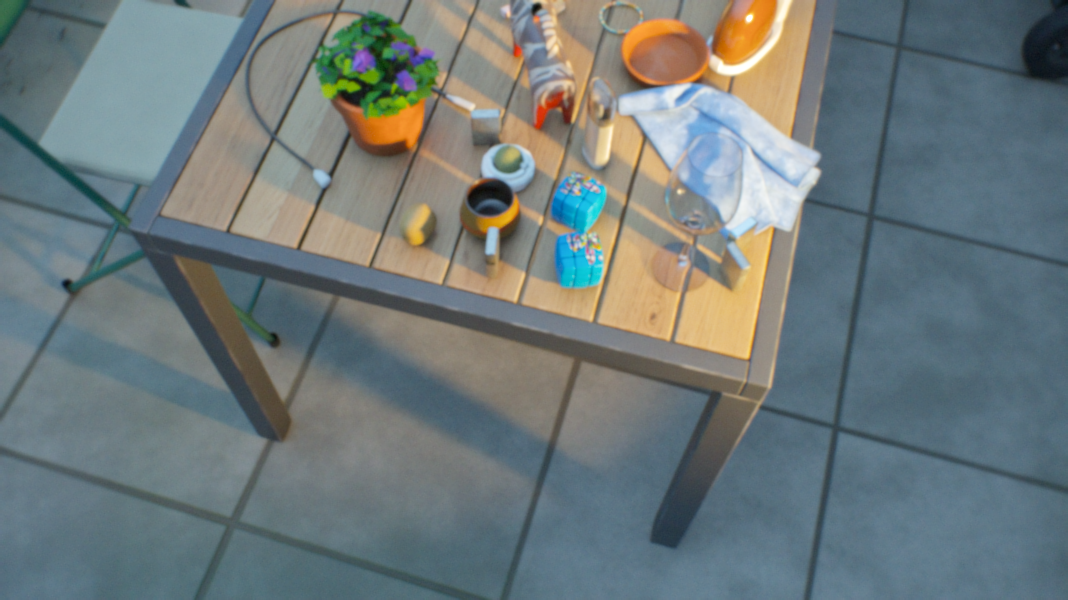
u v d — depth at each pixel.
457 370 1.936
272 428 1.788
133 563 1.749
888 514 1.810
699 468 1.401
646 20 1.397
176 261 1.269
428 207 1.190
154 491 1.811
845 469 1.851
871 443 1.876
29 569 1.742
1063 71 2.279
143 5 1.715
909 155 2.199
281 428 1.824
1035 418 1.903
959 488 1.835
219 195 1.246
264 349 1.951
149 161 1.558
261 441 1.860
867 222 2.114
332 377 1.925
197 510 1.798
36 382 1.911
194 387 1.911
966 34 2.374
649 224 1.233
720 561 1.765
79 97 1.617
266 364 1.936
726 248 1.155
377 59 1.238
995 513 1.814
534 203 1.246
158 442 1.856
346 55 1.152
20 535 1.770
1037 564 1.770
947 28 2.382
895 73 2.314
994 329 1.994
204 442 1.857
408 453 1.853
